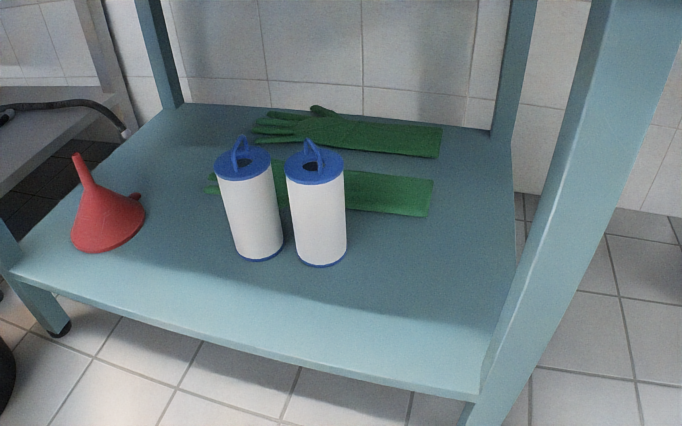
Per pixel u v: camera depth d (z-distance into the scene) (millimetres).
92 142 1134
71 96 941
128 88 983
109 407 554
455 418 533
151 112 1013
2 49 1005
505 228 557
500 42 697
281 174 645
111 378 590
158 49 781
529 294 284
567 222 239
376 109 851
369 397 564
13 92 1016
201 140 763
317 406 557
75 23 894
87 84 1008
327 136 724
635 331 607
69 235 583
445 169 662
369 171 665
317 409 553
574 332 617
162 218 602
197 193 643
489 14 672
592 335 610
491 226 561
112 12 853
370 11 725
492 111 784
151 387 580
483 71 739
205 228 582
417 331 446
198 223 591
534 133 786
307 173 446
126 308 481
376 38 755
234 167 449
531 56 696
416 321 455
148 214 611
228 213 493
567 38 656
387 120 785
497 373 355
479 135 735
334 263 520
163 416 546
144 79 953
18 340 638
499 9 661
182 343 637
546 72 705
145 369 602
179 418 545
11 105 906
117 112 962
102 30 844
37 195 955
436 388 397
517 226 802
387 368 415
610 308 644
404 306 471
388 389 571
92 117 871
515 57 620
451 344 431
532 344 318
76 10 802
